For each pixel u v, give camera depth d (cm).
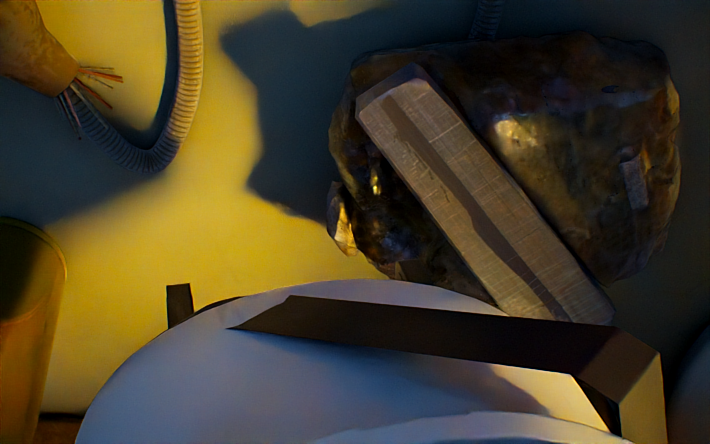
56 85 20.3
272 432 10.7
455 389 11.3
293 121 22.8
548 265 20.6
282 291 13.4
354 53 21.9
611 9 21.8
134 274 25.1
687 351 28.6
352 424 10.6
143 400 12.2
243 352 12.1
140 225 24.2
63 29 20.8
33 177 23.0
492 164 18.9
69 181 23.2
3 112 21.9
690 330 28.3
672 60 22.8
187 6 20.2
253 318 12.8
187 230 24.4
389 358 11.8
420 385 11.3
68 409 27.9
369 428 8.7
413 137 18.3
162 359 12.7
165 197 23.7
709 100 23.5
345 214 21.1
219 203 24.0
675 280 27.1
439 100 17.9
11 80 21.5
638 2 21.8
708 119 23.9
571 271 20.8
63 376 27.1
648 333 28.2
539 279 20.8
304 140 23.1
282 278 25.7
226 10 20.9
